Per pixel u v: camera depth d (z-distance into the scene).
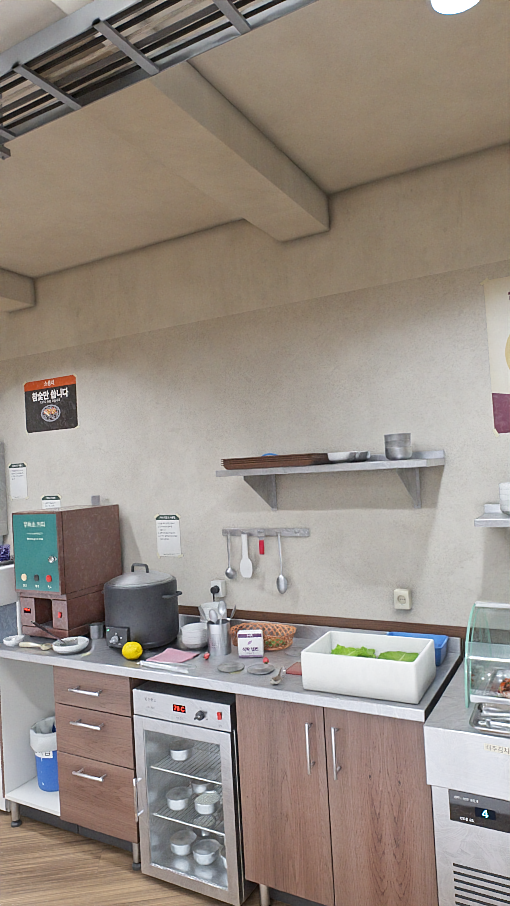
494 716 1.760
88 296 3.351
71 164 2.281
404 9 1.589
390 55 1.767
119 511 3.255
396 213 2.515
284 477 2.775
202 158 1.979
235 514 2.903
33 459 3.572
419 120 2.116
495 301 2.331
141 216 2.779
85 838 2.730
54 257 3.235
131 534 3.216
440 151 2.340
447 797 1.776
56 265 3.358
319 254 2.683
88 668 2.537
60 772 2.656
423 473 2.470
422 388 2.469
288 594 2.770
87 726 2.517
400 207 2.507
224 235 2.921
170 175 2.409
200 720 2.267
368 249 2.575
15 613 3.080
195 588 3.019
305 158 2.335
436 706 1.889
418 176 2.471
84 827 2.726
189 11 1.554
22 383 3.612
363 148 2.285
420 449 2.475
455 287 2.403
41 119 1.632
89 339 3.350
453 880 1.770
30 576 2.921
